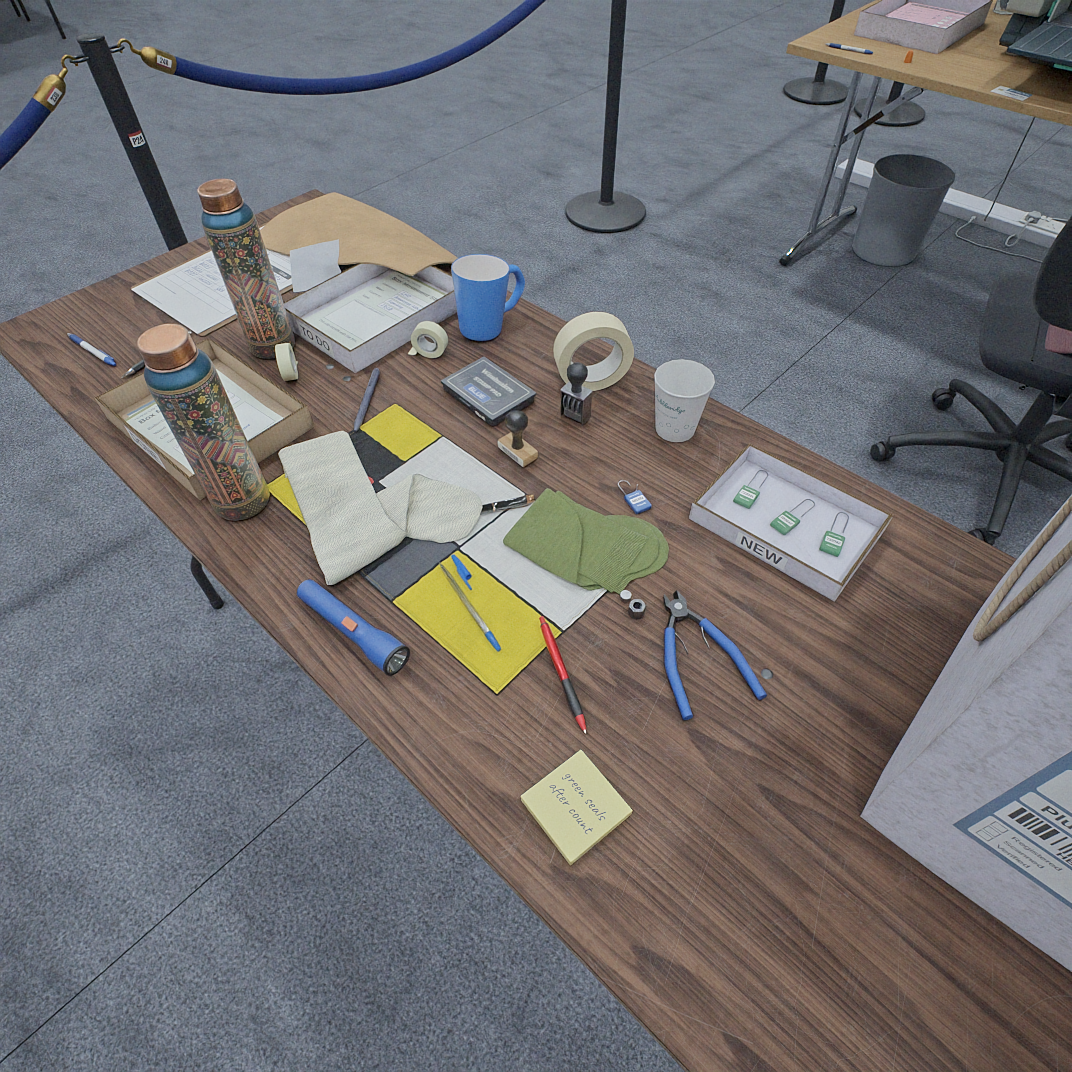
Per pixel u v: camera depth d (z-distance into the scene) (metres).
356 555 0.862
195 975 1.271
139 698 1.613
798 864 0.659
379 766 1.504
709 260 2.725
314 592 0.829
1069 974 0.601
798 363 2.324
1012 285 1.753
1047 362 1.565
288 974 1.269
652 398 1.073
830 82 3.720
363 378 1.115
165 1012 1.236
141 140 1.574
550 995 1.242
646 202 3.021
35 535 1.922
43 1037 1.217
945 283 2.599
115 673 1.654
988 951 0.612
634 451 1.003
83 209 3.072
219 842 1.413
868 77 3.848
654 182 3.133
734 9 4.613
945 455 2.049
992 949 0.613
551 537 0.890
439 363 1.136
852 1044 0.573
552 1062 1.183
